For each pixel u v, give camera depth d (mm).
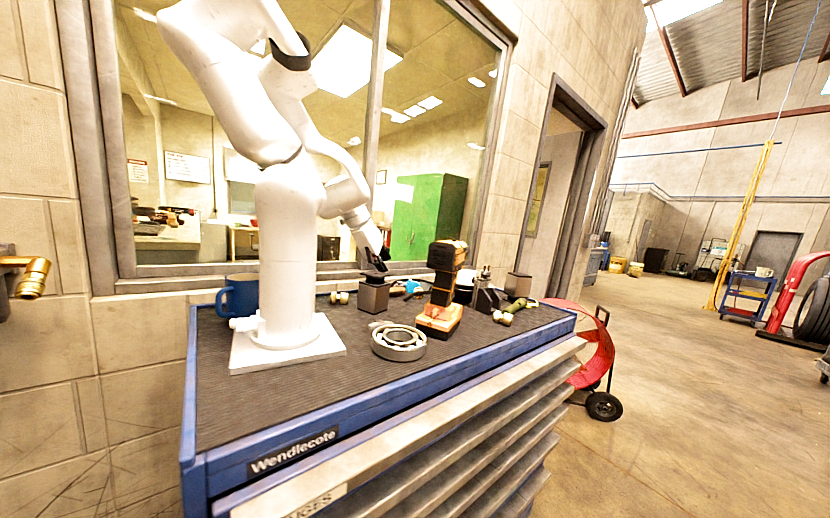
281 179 392
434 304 599
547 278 2288
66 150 507
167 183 4516
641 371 2519
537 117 1422
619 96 2012
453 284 607
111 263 593
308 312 475
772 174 9099
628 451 1547
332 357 462
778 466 1553
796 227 8769
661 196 10300
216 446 276
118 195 602
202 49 358
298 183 401
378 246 788
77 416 597
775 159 9041
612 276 8671
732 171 9776
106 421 629
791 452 1675
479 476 590
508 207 1446
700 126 10234
